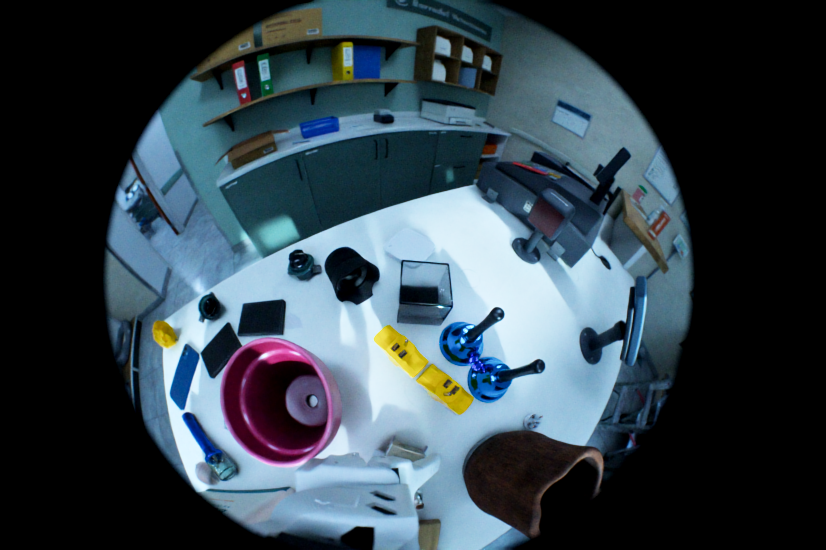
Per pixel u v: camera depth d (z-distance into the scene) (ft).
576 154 3.977
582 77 1.800
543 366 0.510
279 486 0.458
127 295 2.189
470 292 1.183
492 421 0.741
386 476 0.230
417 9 1.597
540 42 1.811
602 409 0.643
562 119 3.598
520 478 0.277
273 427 0.529
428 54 2.842
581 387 0.778
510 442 0.476
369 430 0.723
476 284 1.220
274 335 0.955
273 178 3.310
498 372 0.763
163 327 0.667
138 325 2.741
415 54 3.089
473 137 5.268
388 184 5.302
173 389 0.566
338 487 0.185
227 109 2.120
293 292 1.125
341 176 4.301
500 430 0.707
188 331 0.859
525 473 0.282
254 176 2.988
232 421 0.381
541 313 1.105
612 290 1.252
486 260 1.345
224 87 1.614
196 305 0.987
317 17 1.037
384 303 1.118
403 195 5.964
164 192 4.150
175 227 5.525
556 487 0.262
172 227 5.384
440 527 0.360
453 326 1.001
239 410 0.455
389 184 5.321
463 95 4.976
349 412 0.768
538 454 0.328
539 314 1.100
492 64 3.547
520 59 3.014
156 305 3.537
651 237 1.109
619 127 1.926
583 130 3.183
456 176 6.498
